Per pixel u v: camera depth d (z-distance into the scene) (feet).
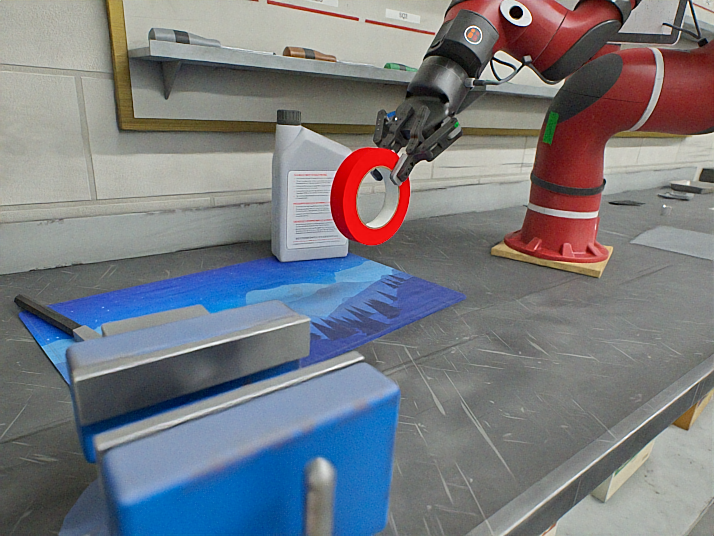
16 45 2.204
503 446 1.398
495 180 4.673
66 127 2.412
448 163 4.193
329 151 2.686
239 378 0.910
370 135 3.582
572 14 2.098
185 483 0.540
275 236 2.809
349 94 3.269
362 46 3.217
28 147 2.344
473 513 1.161
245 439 0.598
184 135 2.768
